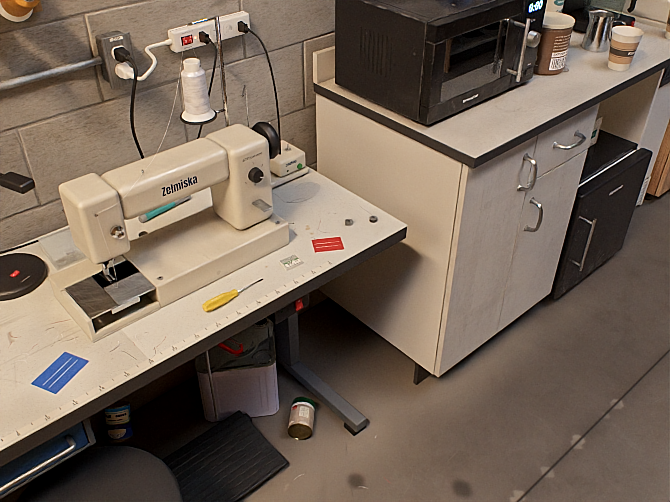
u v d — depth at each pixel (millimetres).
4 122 1441
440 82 1664
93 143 1606
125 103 1615
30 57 1416
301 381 2186
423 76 1650
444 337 2006
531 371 2269
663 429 2080
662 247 2832
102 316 1369
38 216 1597
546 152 1899
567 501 1881
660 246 2838
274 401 2086
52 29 1420
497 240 1946
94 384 1232
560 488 1913
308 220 1658
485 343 2374
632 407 2148
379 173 1915
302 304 1523
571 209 2212
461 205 1722
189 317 1377
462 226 1768
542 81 1972
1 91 1408
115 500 1322
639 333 2418
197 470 1895
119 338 1327
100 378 1244
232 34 1690
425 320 2035
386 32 1683
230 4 1684
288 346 2157
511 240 2010
